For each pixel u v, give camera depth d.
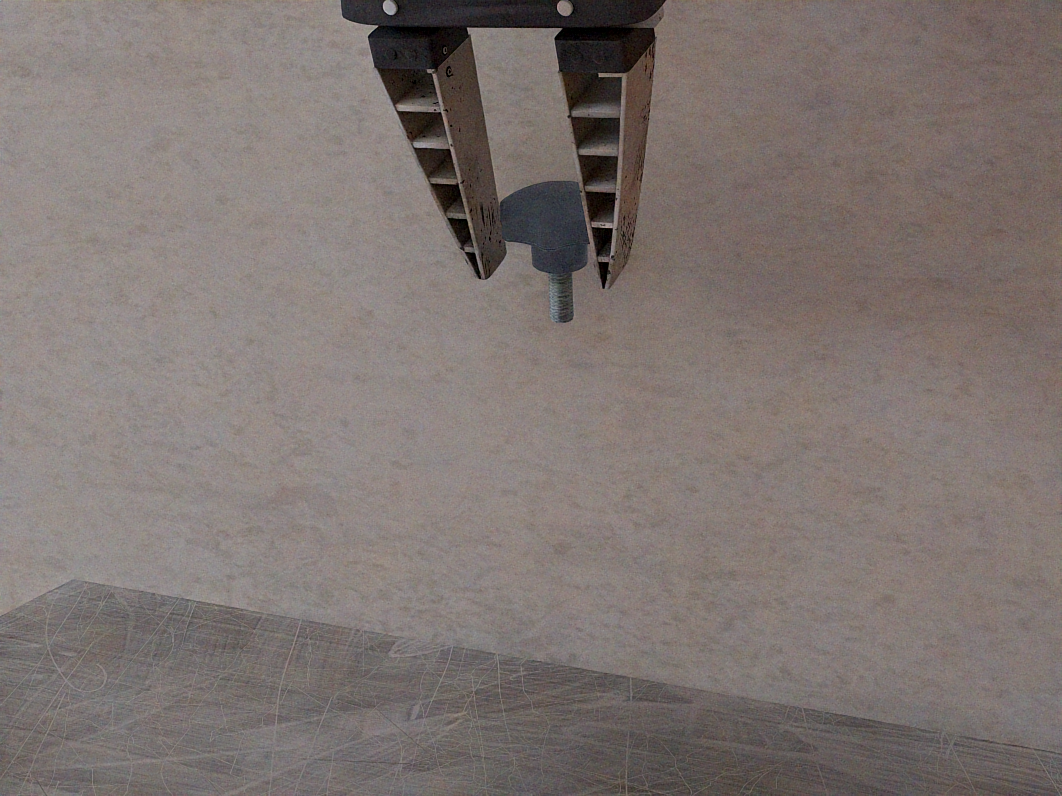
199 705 0.641
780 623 0.711
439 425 0.753
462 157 0.627
